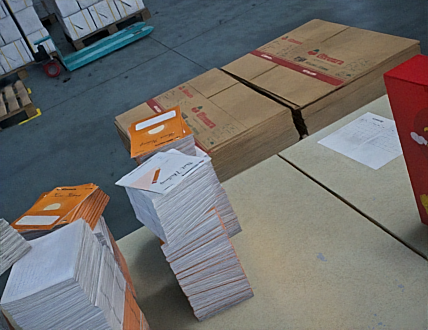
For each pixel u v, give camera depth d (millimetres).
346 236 1813
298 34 3323
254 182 2257
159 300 1877
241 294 1727
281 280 1752
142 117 3096
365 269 1671
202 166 1606
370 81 2672
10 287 1460
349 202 1947
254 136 2565
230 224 1997
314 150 2296
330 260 1750
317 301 1634
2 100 6980
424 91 1429
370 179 2012
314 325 1568
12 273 1510
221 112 2790
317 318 1584
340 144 2264
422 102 1457
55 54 8109
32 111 6546
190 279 1671
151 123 1987
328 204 1978
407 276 1598
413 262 1632
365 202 1918
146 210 1652
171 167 1671
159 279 1967
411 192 1881
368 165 2084
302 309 1629
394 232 1755
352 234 1811
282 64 3043
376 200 1907
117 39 7932
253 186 2236
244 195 2206
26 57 8070
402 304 1527
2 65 8008
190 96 3100
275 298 1700
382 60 2660
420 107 1474
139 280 2002
